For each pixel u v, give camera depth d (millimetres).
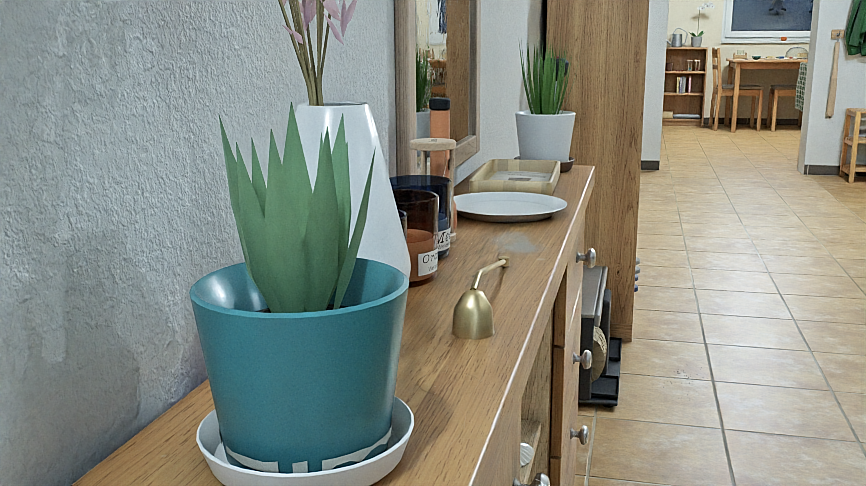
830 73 5876
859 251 3884
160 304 572
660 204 5007
